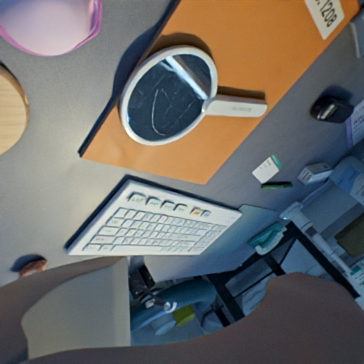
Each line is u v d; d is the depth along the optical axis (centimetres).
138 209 43.2
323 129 60.2
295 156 62.7
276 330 5.9
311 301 7.5
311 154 66.7
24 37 18.9
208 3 26.2
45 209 34.8
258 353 5.2
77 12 19.3
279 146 55.3
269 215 82.4
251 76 36.1
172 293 89.9
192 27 27.0
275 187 66.6
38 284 8.4
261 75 36.9
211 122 38.4
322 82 47.0
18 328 6.2
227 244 81.3
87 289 9.7
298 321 6.3
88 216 40.0
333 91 51.0
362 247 93.4
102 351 5.4
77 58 24.3
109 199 39.7
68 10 18.7
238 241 84.7
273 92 40.9
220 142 42.8
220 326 228.6
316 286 9.1
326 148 68.9
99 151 31.8
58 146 29.4
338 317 6.7
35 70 23.3
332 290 8.9
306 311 6.8
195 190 50.4
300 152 62.6
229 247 84.3
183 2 24.9
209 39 29.0
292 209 87.9
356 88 54.7
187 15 26.0
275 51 35.2
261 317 6.4
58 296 8.4
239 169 53.5
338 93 52.5
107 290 10.6
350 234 95.6
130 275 60.4
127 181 38.2
